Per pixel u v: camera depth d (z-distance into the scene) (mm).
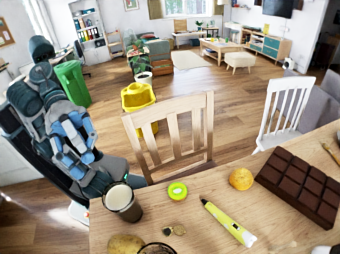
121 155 1563
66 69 1800
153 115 626
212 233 357
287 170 421
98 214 415
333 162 443
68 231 1001
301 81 749
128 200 334
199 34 4269
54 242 926
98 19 3632
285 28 2735
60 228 1015
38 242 912
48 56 457
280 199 392
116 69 3572
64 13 3236
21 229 976
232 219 376
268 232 333
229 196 427
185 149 1550
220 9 4131
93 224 391
